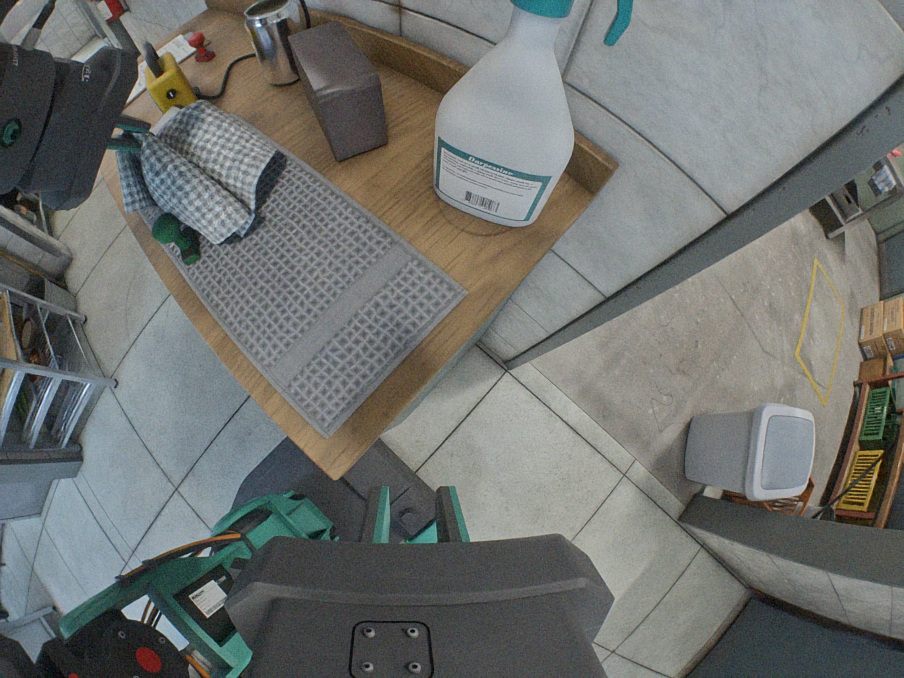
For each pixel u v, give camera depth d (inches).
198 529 40.70
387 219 12.60
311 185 12.65
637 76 8.01
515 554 3.64
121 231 48.96
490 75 6.84
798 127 5.03
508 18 8.97
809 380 50.50
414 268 12.17
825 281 56.20
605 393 47.76
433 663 2.23
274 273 11.88
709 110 7.11
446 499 5.80
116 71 4.20
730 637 36.65
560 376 47.89
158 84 9.45
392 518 35.62
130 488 40.68
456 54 12.03
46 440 33.81
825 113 3.93
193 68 14.43
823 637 17.63
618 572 42.68
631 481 45.53
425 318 11.86
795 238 57.47
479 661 2.26
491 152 9.02
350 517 36.84
